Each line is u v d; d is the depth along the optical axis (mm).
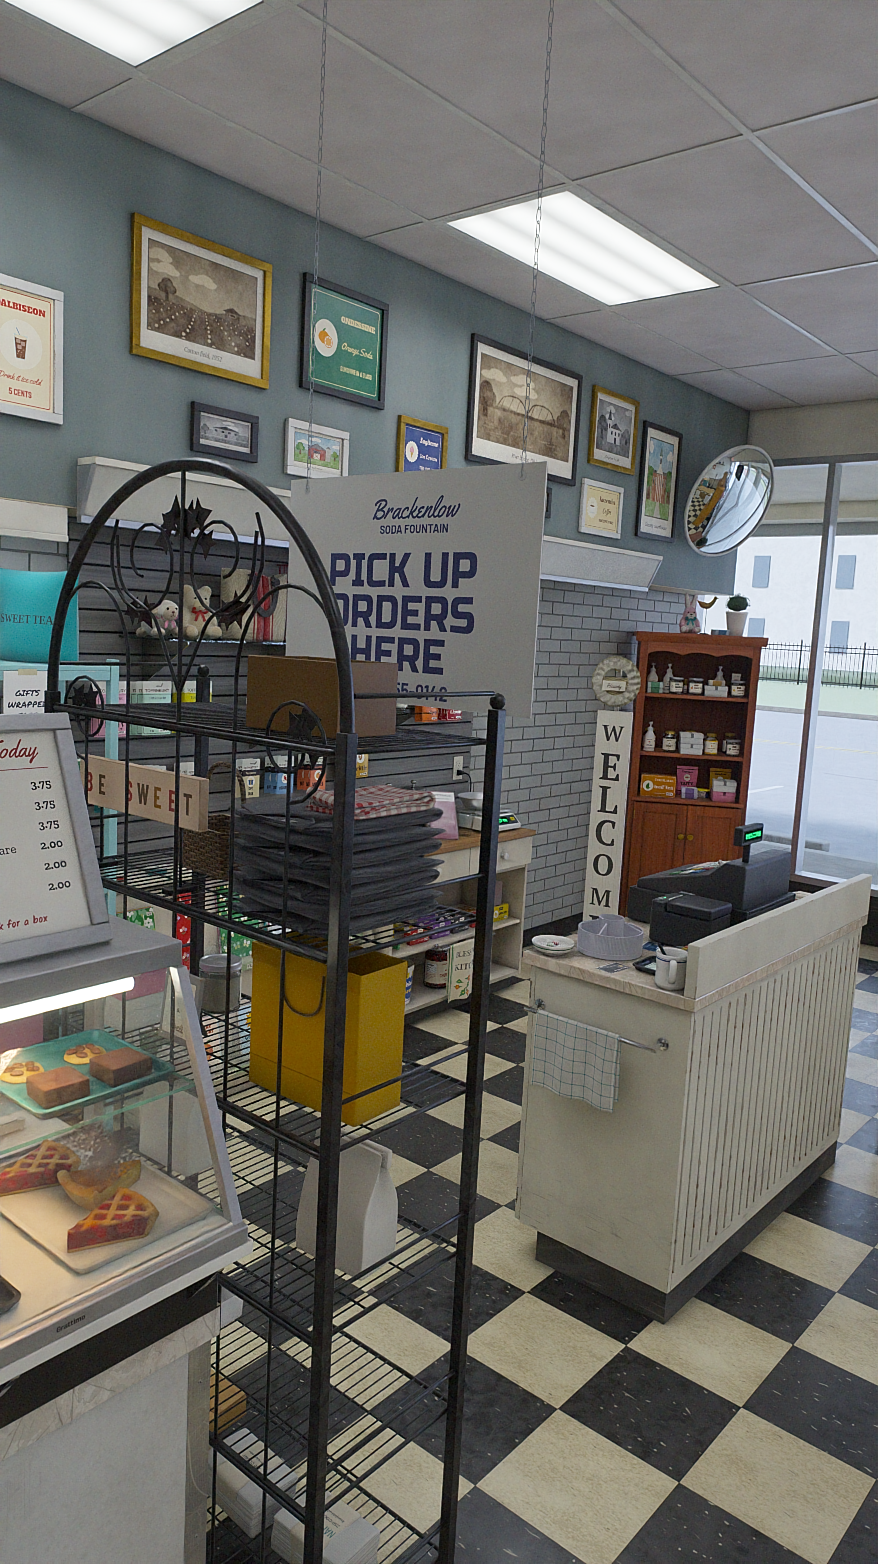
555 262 4210
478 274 4394
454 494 1952
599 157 3269
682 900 3076
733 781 6302
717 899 3148
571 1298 2843
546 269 4296
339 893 1475
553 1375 2543
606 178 3416
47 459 3211
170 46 2762
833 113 2917
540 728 5854
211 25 2654
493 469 1892
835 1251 3130
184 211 3460
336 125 3147
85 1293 1289
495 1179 3442
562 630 5899
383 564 2078
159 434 3493
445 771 5255
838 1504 2203
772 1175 3213
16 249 3060
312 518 2198
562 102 2944
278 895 1672
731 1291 2910
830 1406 2488
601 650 6232
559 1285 2897
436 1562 1905
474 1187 1814
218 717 1862
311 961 1662
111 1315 1303
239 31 2664
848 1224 3282
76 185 3172
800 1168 3398
